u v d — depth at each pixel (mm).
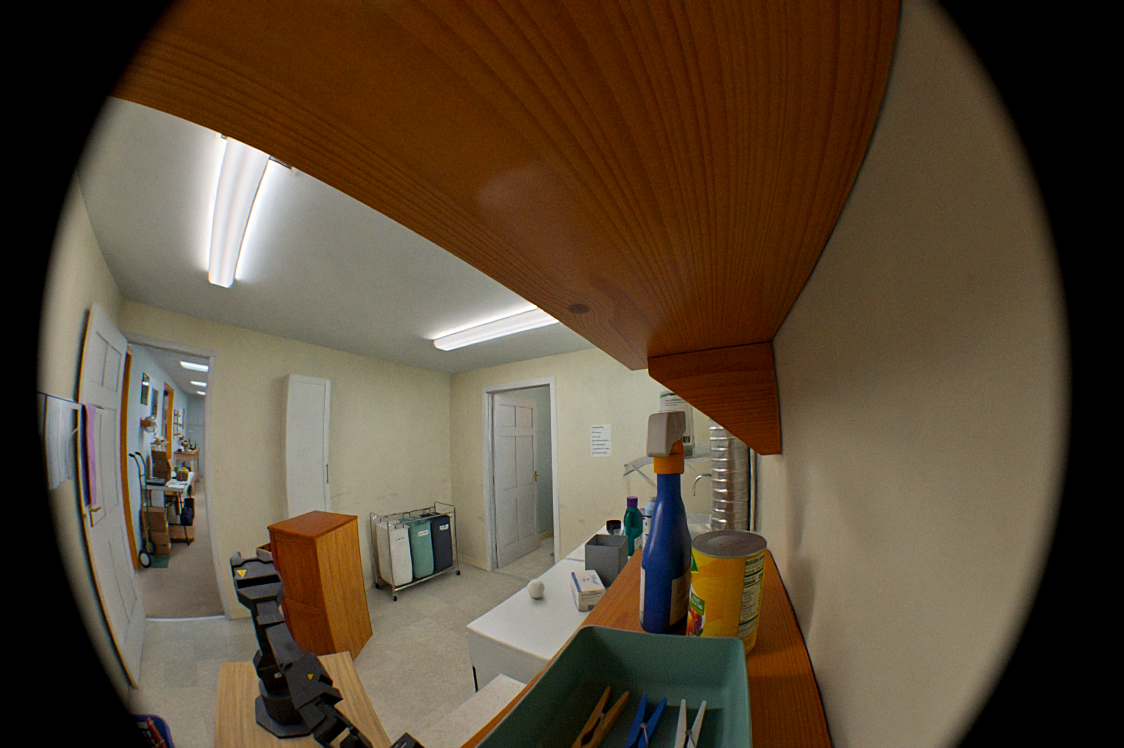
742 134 91
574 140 106
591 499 2895
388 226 1087
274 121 62
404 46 58
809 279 203
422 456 3507
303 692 202
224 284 1015
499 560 3498
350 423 2706
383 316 1990
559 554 2974
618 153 113
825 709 93
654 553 278
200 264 847
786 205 126
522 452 4183
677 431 315
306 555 1338
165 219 462
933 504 55
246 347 1766
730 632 198
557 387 3219
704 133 96
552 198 142
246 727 185
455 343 2516
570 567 1280
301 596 1280
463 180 125
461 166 116
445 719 455
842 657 101
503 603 957
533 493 4282
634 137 103
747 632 195
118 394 573
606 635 208
